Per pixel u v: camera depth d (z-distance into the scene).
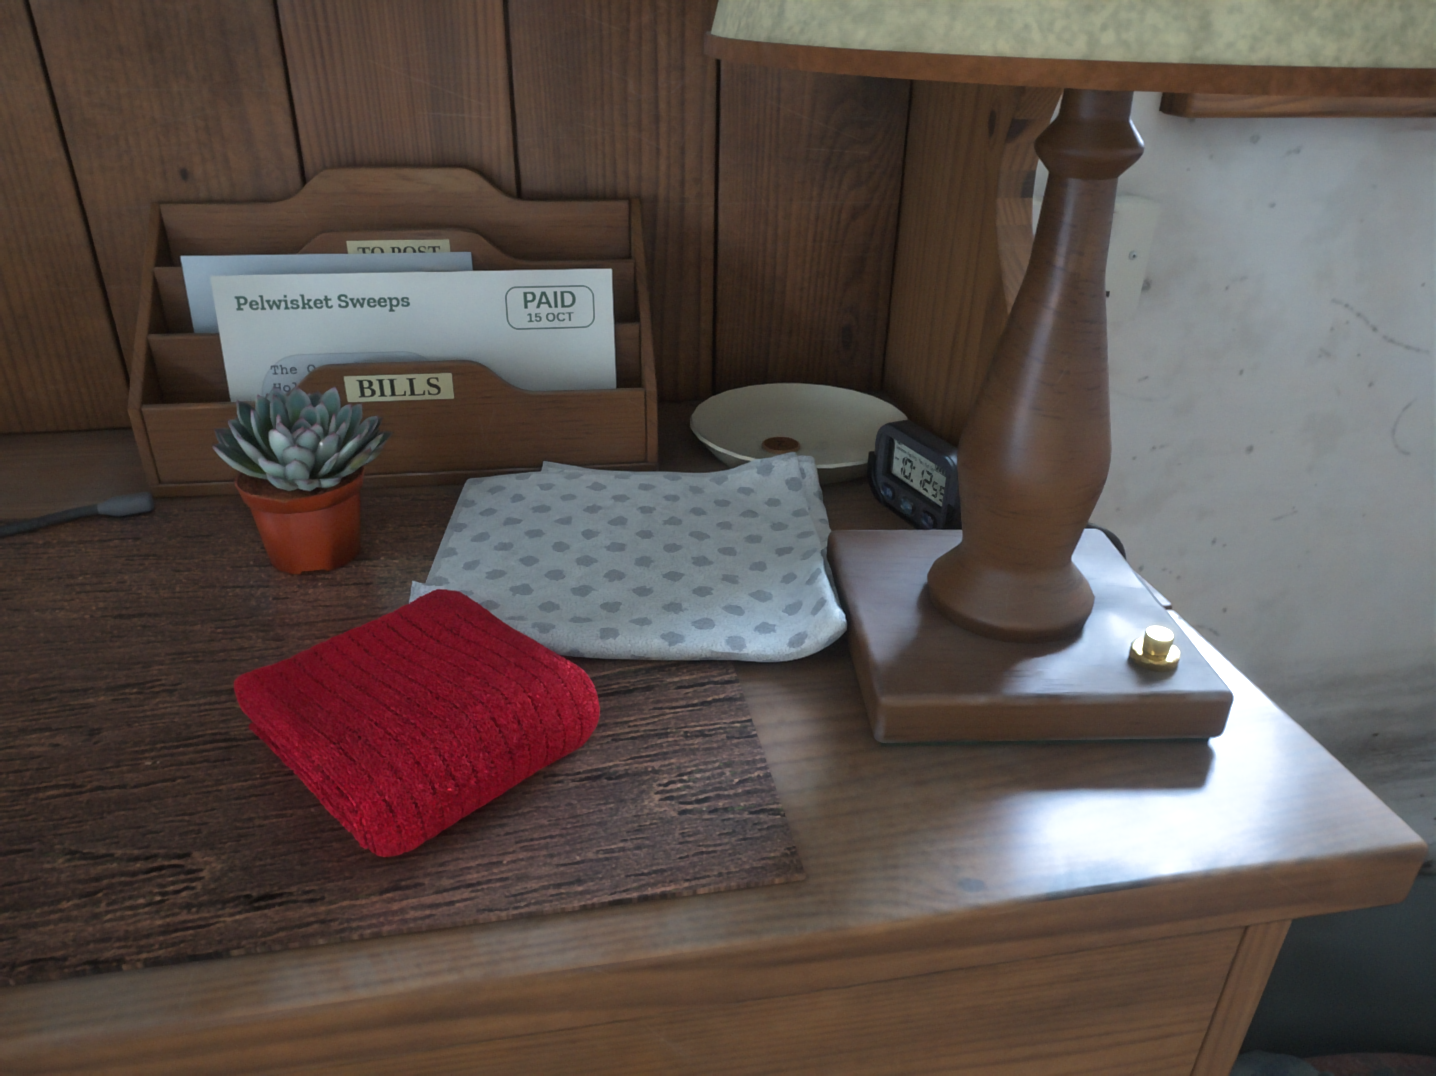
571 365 0.604
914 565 0.475
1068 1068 0.427
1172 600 0.955
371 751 0.336
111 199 0.605
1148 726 0.396
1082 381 0.379
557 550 0.514
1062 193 0.360
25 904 0.321
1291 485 0.917
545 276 0.585
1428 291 0.847
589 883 0.333
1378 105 0.731
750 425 0.681
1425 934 1.162
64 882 0.329
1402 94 0.228
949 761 0.393
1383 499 0.945
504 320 0.589
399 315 0.580
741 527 0.545
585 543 0.521
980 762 0.393
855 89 0.653
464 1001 0.304
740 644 0.442
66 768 0.377
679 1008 0.324
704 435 0.645
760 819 0.360
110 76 0.576
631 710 0.413
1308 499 0.928
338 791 0.327
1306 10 0.223
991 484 0.400
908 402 0.707
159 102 0.586
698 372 0.723
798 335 0.724
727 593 0.481
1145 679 0.398
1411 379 0.886
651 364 0.599
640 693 0.423
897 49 0.254
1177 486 0.894
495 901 0.325
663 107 0.637
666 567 0.500
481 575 0.492
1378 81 0.226
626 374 0.620
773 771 0.386
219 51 0.580
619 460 0.611
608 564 0.502
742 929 0.321
